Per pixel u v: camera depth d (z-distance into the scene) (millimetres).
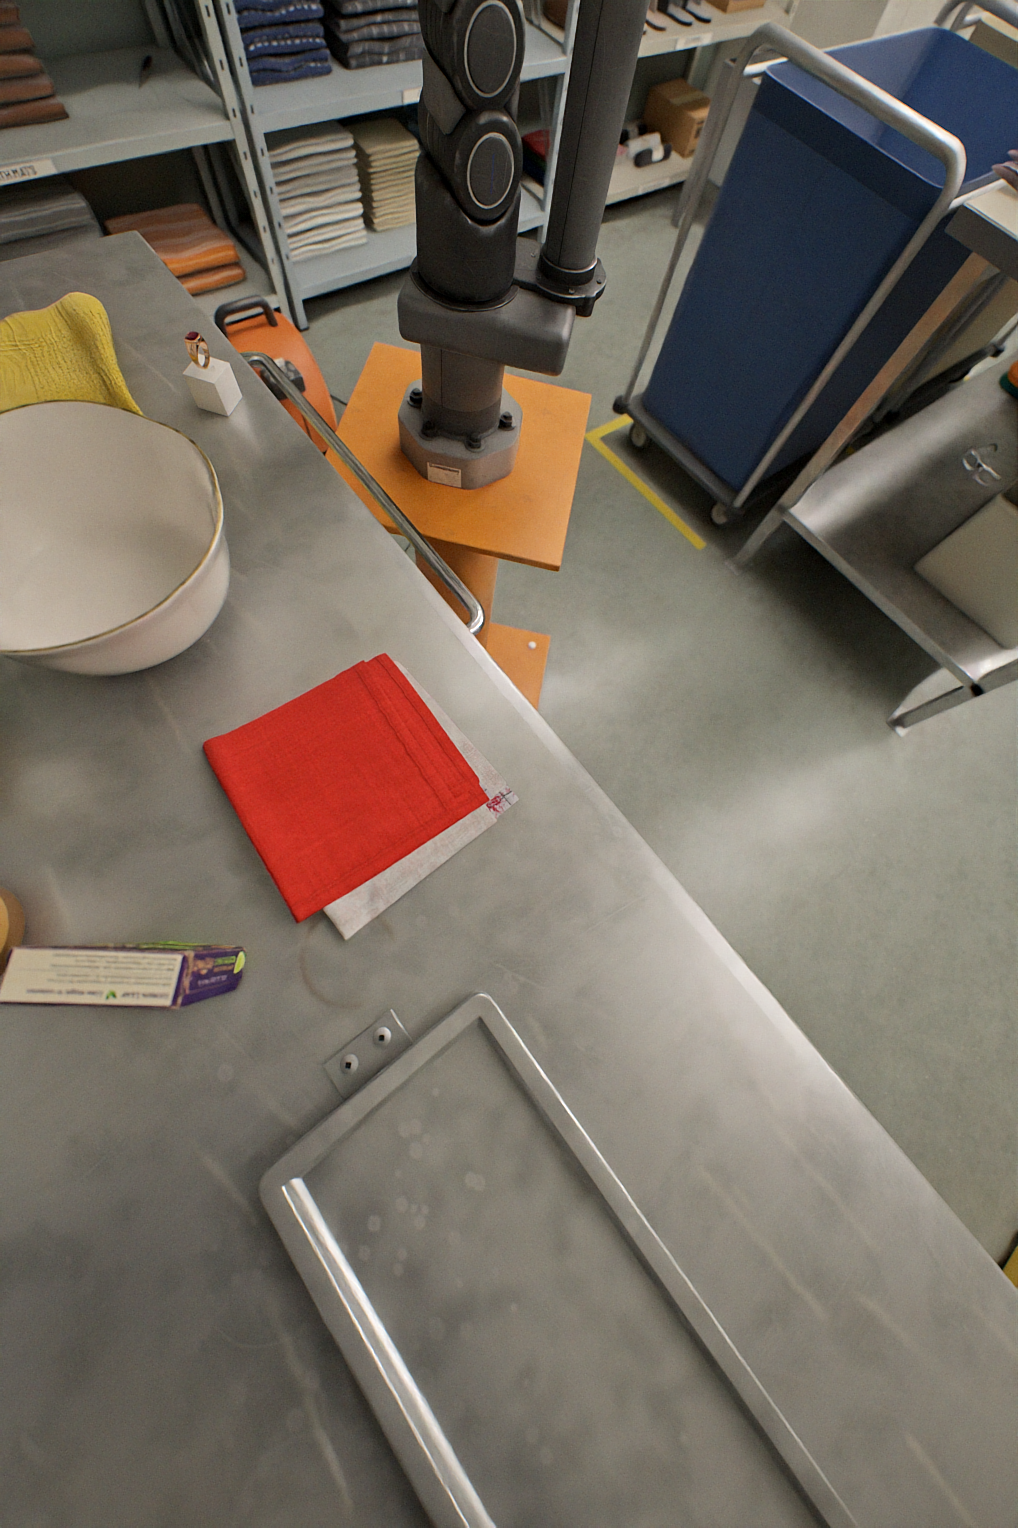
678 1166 299
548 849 355
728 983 337
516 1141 291
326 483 445
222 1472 237
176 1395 244
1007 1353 285
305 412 544
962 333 1523
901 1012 1205
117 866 321
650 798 1322
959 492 1491
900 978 1232
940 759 1461
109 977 238
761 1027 330
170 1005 237
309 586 407
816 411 1369
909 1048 1178
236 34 1195
